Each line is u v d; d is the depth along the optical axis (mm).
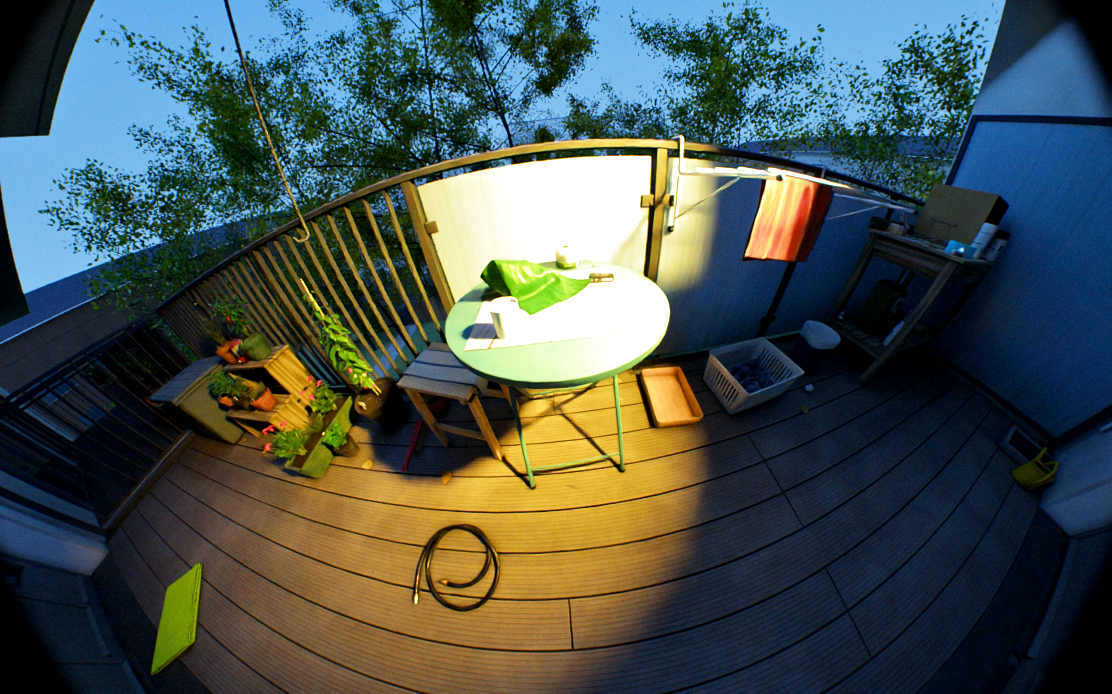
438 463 873
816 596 286
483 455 903
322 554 504
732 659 250
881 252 650
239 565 363
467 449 929
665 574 479
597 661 318
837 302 935
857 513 401
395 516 672
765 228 463
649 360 1209
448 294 892
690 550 518
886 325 823
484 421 748
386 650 310
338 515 641
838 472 537
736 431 823
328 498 694
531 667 315
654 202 708
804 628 239
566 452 888
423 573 517
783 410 838
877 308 734
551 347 396
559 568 540
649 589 454
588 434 946
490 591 479
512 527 657
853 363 927
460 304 581
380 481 789
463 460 885
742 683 197
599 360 356
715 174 470
